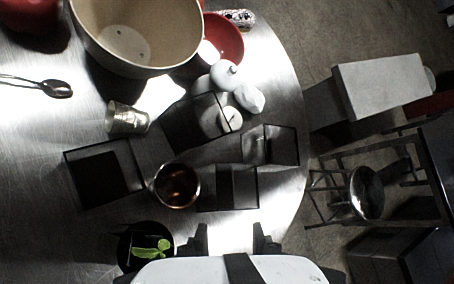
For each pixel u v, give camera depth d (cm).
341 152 199.1
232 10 59.3
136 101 48.8
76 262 39.9
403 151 281.0
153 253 31.9
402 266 174.8
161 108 50.9
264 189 59.1
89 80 45.5
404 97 210.1
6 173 37.8
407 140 163.2
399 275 181.2
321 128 225.1
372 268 195.6
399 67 215.1
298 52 228.6
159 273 14.7
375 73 195.9
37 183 39.3
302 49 231.8
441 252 194.9
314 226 189.6
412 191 275.3
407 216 241.1
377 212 165.8
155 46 50.8
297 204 62.9
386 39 307.2
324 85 197.0
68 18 45.6
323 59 243.6
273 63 67.6
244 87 57.4
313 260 194.6
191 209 50.1
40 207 39.0
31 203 38.6
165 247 32.6
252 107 58.2
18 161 38.7
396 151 274.5
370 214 162.1
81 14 42.1
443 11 399.0
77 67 44.9
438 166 154.9
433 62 357.9
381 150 261.8
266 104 63.9
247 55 63.8
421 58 342.4
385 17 315.7
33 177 39.2
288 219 60.8
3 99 39.2
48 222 39.1
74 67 44.7
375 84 193.1
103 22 47.1
